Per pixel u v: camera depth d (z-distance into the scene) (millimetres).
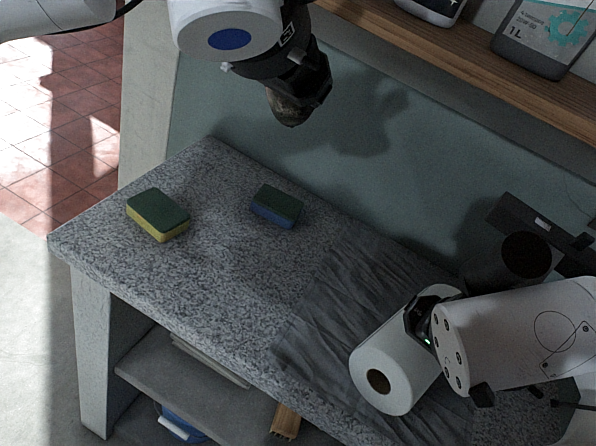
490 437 646
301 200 911
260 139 929
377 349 571
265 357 617
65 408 1222
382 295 784
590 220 728
